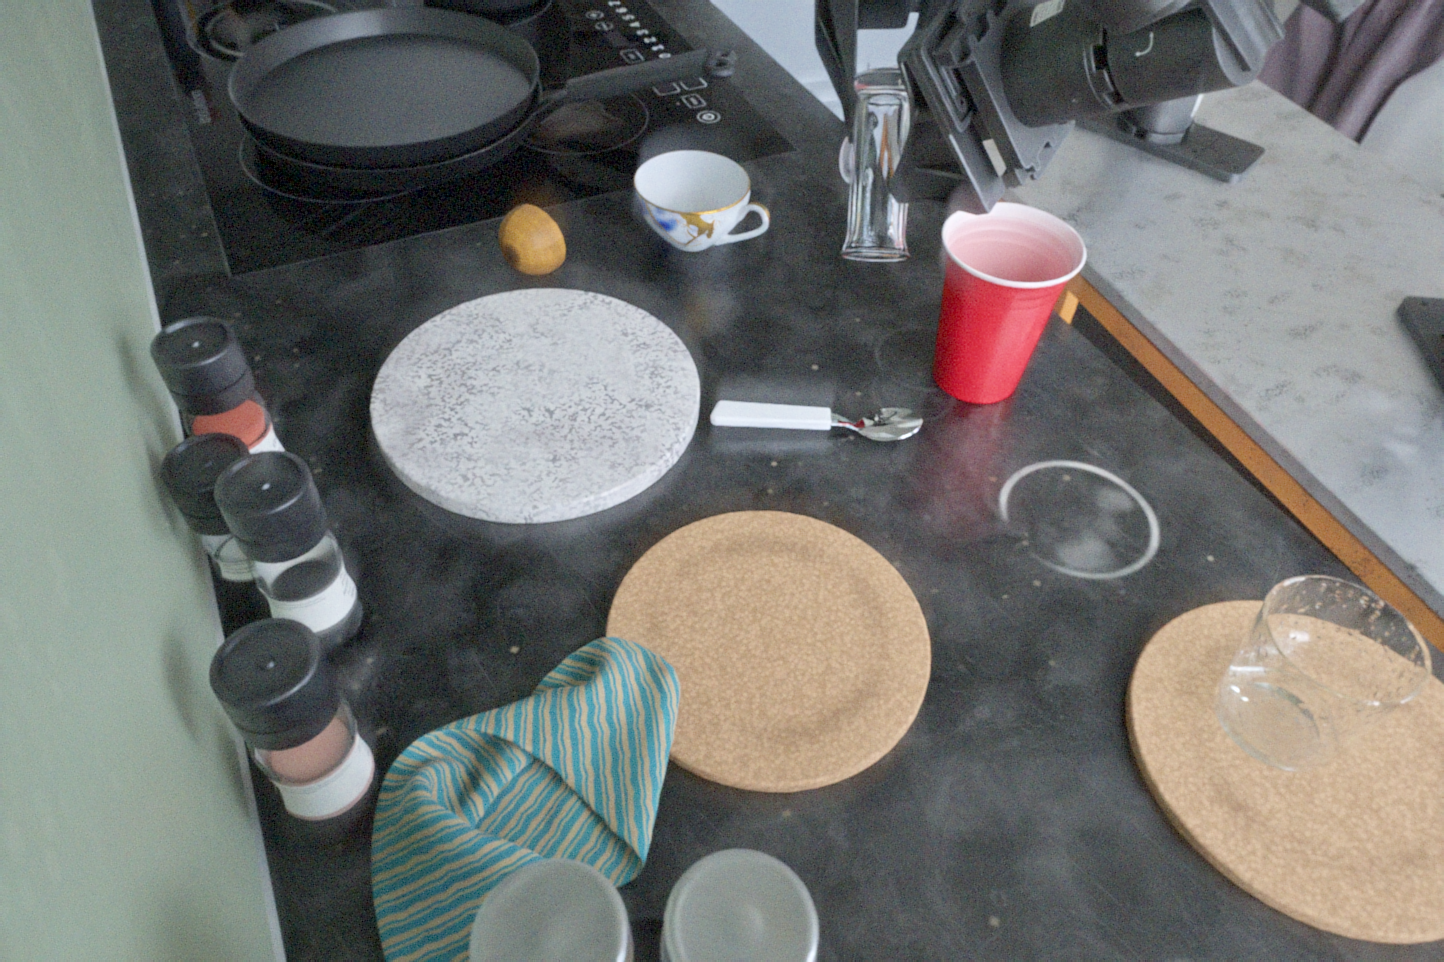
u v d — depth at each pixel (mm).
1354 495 688
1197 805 533
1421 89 1689
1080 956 489
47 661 306
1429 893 507
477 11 1156
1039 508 683
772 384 757
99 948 274
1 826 241
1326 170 974
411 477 660
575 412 706
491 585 623
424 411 701
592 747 537
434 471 664
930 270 862
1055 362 786
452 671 581
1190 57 444
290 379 741
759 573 624
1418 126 1709
